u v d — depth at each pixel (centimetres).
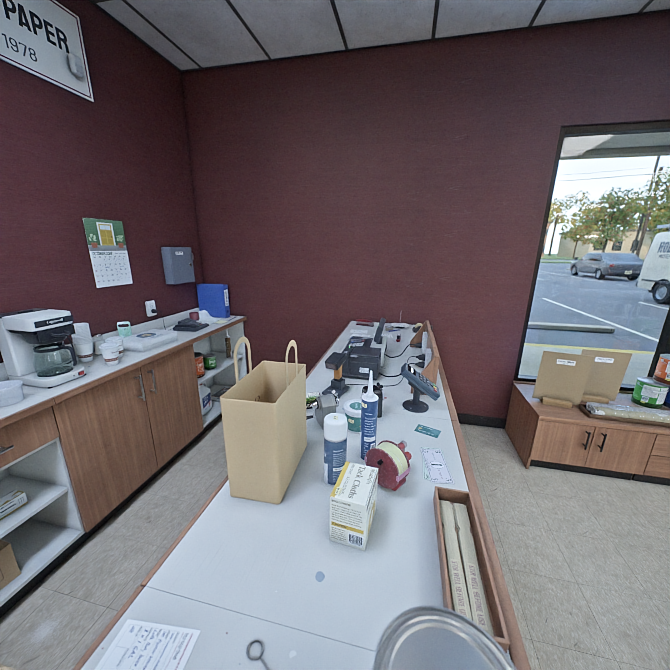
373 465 85.8
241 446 78.0
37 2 159.8
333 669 49.5
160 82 240.6
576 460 217.9
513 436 258.6
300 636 53.6
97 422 164.8
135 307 233.1
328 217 265.7
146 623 55.2
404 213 251.6
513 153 224.7
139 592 60.2
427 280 261.7
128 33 211.6
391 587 61.6
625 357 221.6
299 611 57.3
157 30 210.1
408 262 261.2
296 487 86.9
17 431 130.2
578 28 199.3
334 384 143.5
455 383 280.6
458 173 235.7
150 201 239.5
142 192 231.8
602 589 149.0
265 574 63.7
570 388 225.4
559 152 221.2
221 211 285.3
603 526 183.0
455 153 232.6
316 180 259.7
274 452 76.4
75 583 149.0
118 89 207.5
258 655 51.1
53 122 171.8
